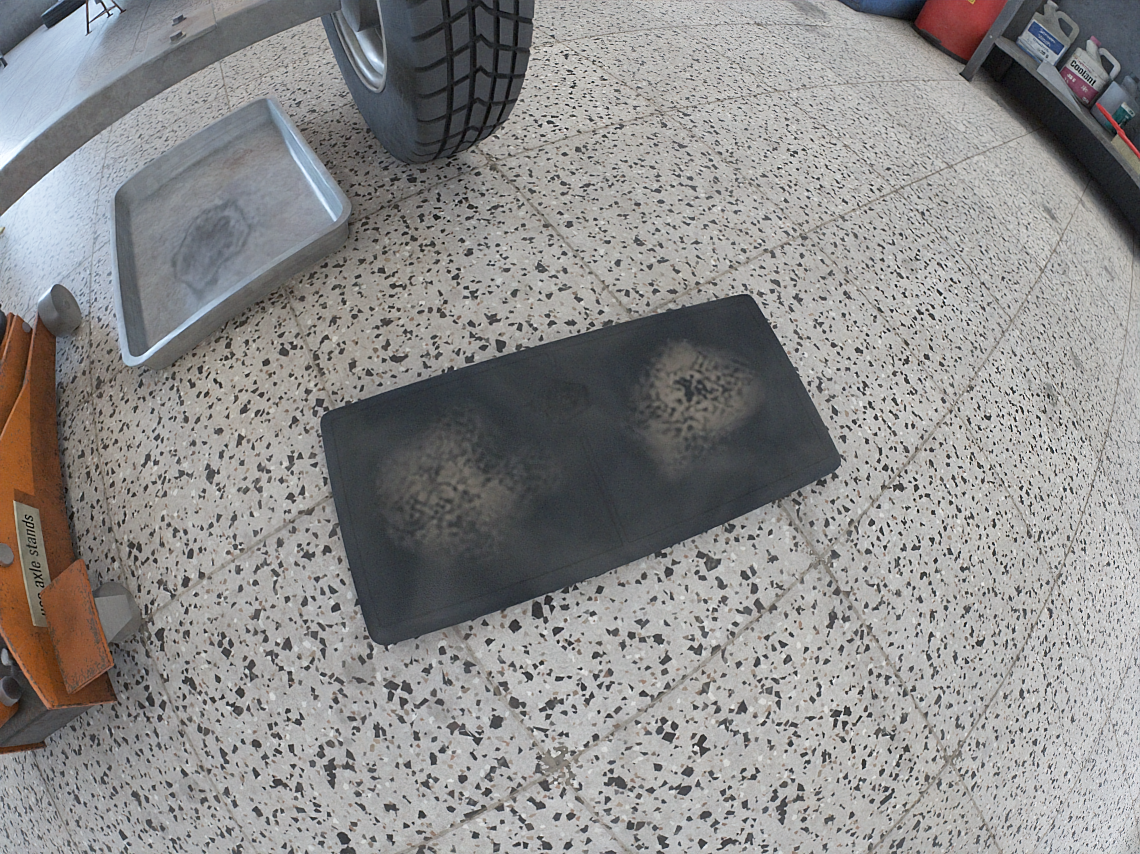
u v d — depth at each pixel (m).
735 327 0.450
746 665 0.364
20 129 0.619
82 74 0.723
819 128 0.682
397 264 0.475
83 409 0.372
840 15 1.063
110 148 0.548
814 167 0.627
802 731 0.344
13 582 0.198
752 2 0.951
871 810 0.314
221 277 0.448
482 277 0.478
